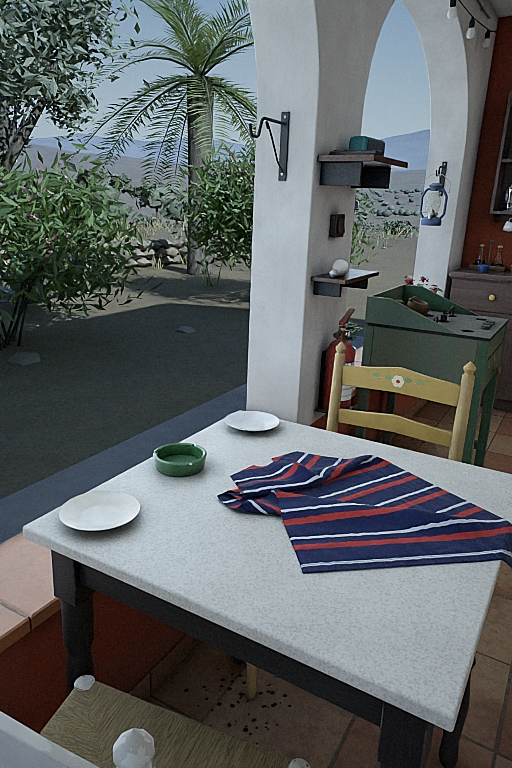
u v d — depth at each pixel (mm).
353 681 701
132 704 1000
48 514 1015
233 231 7252
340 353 1627
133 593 936
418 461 1278
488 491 1155
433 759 1425
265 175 1953
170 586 838
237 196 6341
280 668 813
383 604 817
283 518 1015
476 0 3187
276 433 1403
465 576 887
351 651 730
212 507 1055
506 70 3757
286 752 1425
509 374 3761
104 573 962
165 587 836
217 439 1356
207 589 834
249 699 1568
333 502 1048
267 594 828
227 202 6561
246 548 935
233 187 6984
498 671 1698
